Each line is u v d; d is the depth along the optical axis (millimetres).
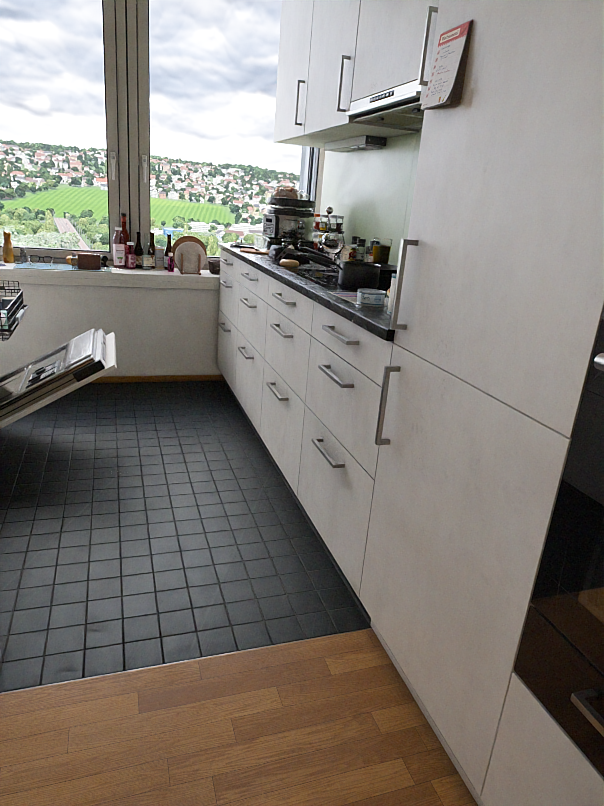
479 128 1048
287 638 1611
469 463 1107
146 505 2227
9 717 1304
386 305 1720
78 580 1773
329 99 2548
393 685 1482
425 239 1238
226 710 1369
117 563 1869
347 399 1677
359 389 1593
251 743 1291
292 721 1355
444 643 1211
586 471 832
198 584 1802
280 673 1489
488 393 1045
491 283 1027
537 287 917
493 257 1020
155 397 3396
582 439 837
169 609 1683
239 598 1755
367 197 2966
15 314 2443
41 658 1472
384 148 2769
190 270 3611
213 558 1937
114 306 3451
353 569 1670
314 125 2741
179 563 1896
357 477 1623
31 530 2007
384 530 1468
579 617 852
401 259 1267
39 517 2087
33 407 2341
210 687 1429
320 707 1399
